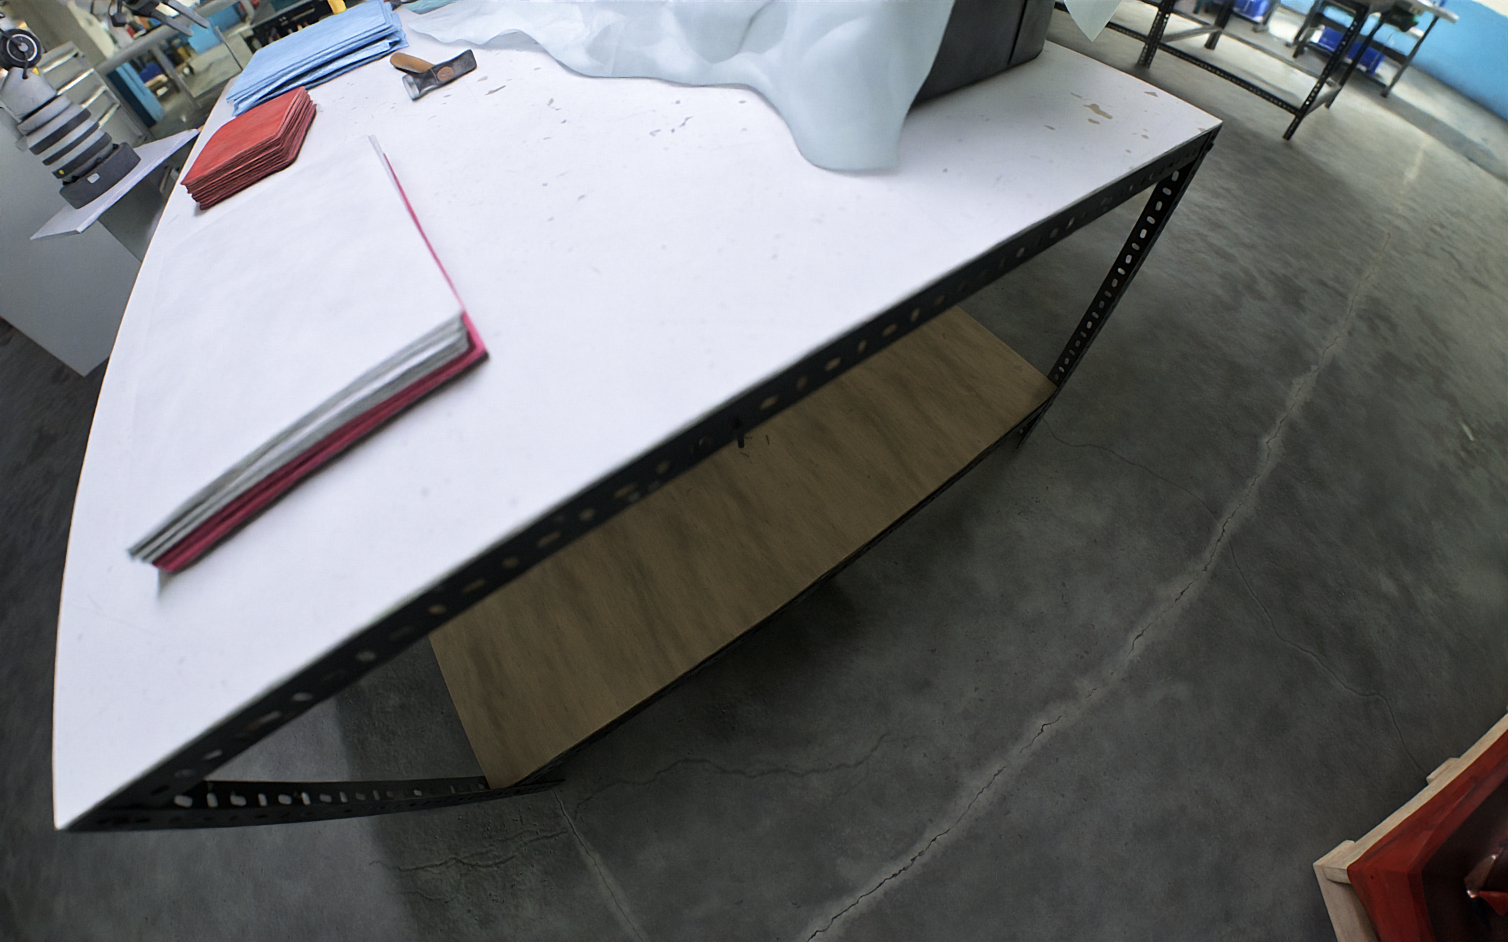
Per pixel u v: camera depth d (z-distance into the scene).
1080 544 0.989
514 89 0.565
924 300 0.342
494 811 0.786
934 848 0.731
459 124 0.523
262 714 0.218
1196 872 0.649
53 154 0.561
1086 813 0.731
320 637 0.222
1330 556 0.910
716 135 0.447
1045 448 1.111
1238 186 1.705
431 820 0.773
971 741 0.817
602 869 0.737
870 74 0.336
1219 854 0.657
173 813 0.215
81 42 2.949
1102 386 1.193
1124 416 1.144
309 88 0.738
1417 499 0.951
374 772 0.814
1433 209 1.713
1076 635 0.895
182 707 0.200
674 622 0.768
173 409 0.265
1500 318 1.295
